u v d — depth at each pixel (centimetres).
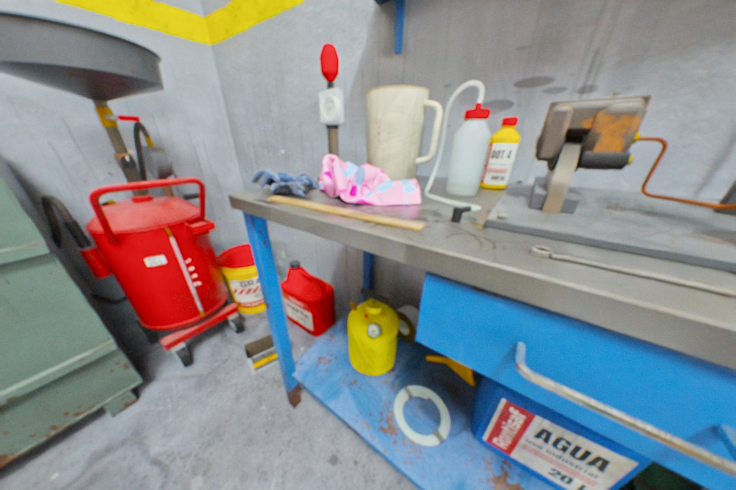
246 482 71.7
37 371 69.3
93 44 62.5
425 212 40.0
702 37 43.4
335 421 87.5
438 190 58.3
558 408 25.4
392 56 76.5
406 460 61.4
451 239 28.9
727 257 22.1
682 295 18.5
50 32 57.5
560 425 48.7
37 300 65.7
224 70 131.2
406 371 85.2
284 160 128.7
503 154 56.3
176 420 87.6
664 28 45.4
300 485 71.2
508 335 25.8
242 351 116.5
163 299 96.1
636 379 20.2
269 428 85.3
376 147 65.1
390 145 62.9
